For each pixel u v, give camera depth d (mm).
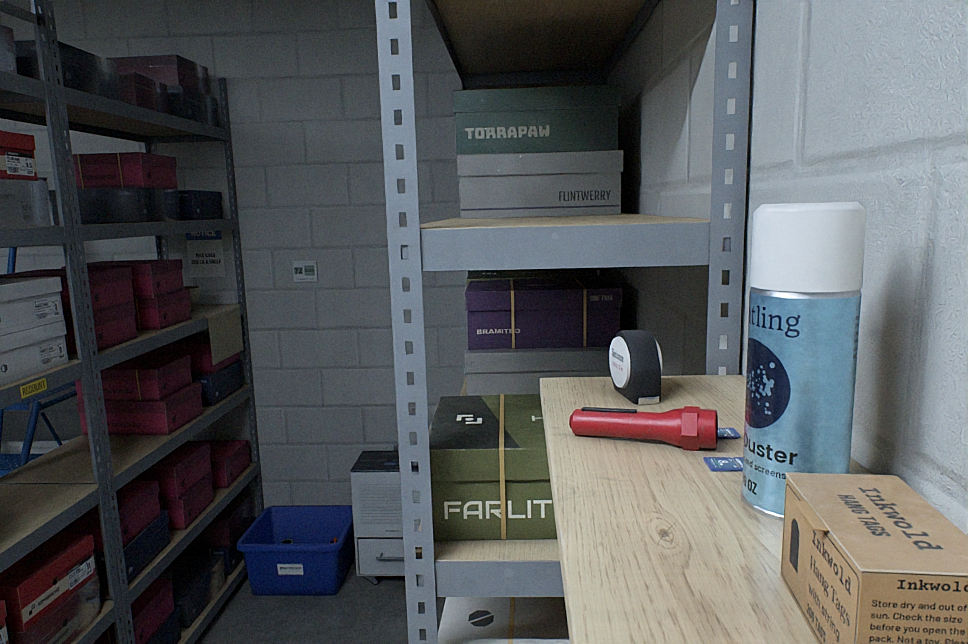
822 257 387
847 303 393
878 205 480
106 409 2612
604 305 1435
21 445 3493
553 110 1354
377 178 3176
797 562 331
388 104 743
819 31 568
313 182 3192
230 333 3111
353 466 3110
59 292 2009
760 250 412
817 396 401
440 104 3105
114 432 2631
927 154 422
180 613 2741
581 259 765
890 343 468
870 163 490
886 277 472
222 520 3102
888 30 463
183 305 2776
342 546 3173
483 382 1441
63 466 2321
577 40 1547
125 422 2621
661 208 1205
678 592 347
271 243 3252
